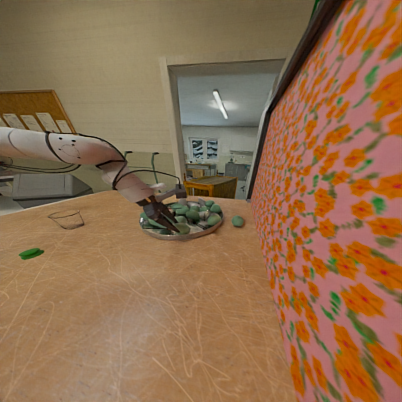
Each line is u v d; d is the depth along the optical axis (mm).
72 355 187
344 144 147
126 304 255
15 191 952
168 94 1171
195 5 873
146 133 1415
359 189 121
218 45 958
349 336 110
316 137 206
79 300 258
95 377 170
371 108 121
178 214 661
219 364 186
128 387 164
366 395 92
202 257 385
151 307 252
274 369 184
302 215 212
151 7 911
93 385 164
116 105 1307
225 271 340
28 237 436
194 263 361
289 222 255
